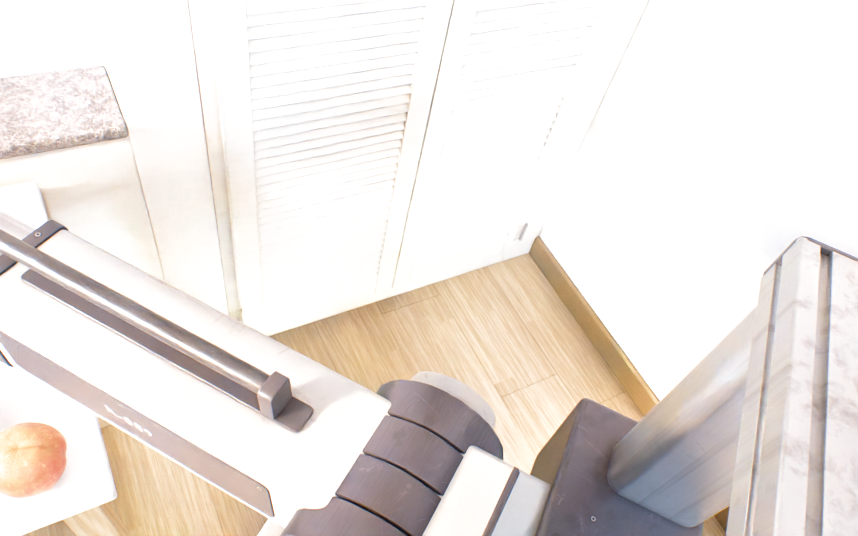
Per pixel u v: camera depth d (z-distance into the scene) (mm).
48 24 1948
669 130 1494
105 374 457
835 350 375
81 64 2089
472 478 440
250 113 1136
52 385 524
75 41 2024
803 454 329
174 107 1079
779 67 1222
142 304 497
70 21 1971
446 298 1963
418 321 1895
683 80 1421
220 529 1462
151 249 1308
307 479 427
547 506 617
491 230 1868
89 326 480
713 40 1329
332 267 1629
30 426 738
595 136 1716
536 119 1559
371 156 1380
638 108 1558
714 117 1378
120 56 968
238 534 1463
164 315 493
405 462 431
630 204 1672
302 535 406
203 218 1310
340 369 1756
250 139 1181
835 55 1128
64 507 758
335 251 1592
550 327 1971
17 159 1018
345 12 1071
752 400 388
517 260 2107
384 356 1805
